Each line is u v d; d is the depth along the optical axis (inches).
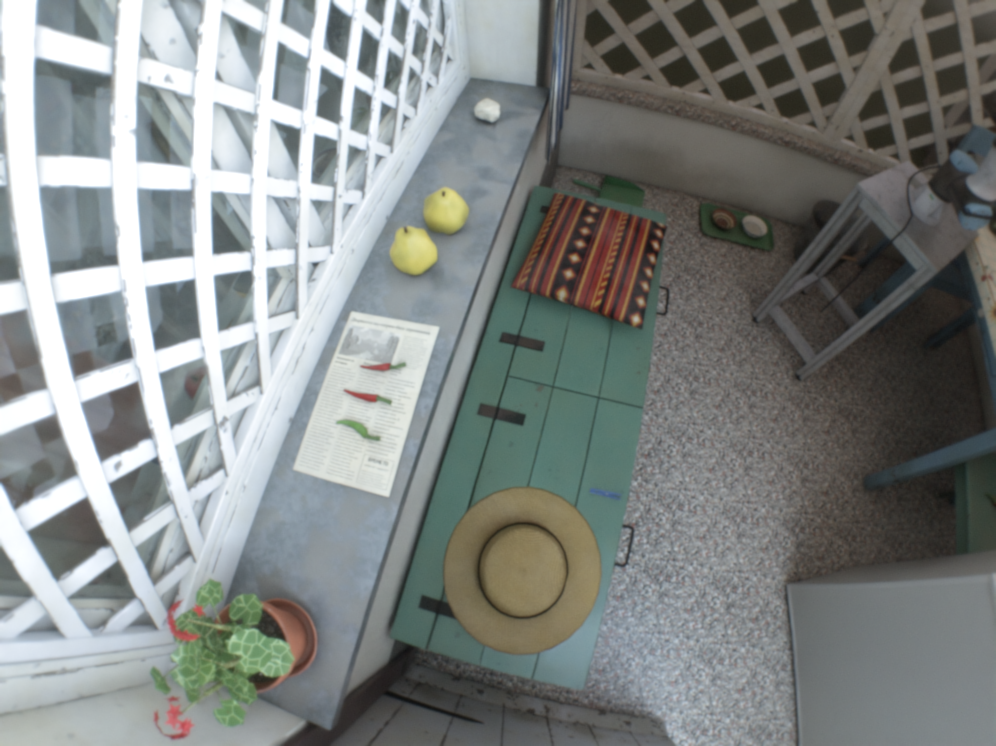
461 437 41.89
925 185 36.61
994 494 36.56
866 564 50.19
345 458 27.01
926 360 63.57
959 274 50.39
